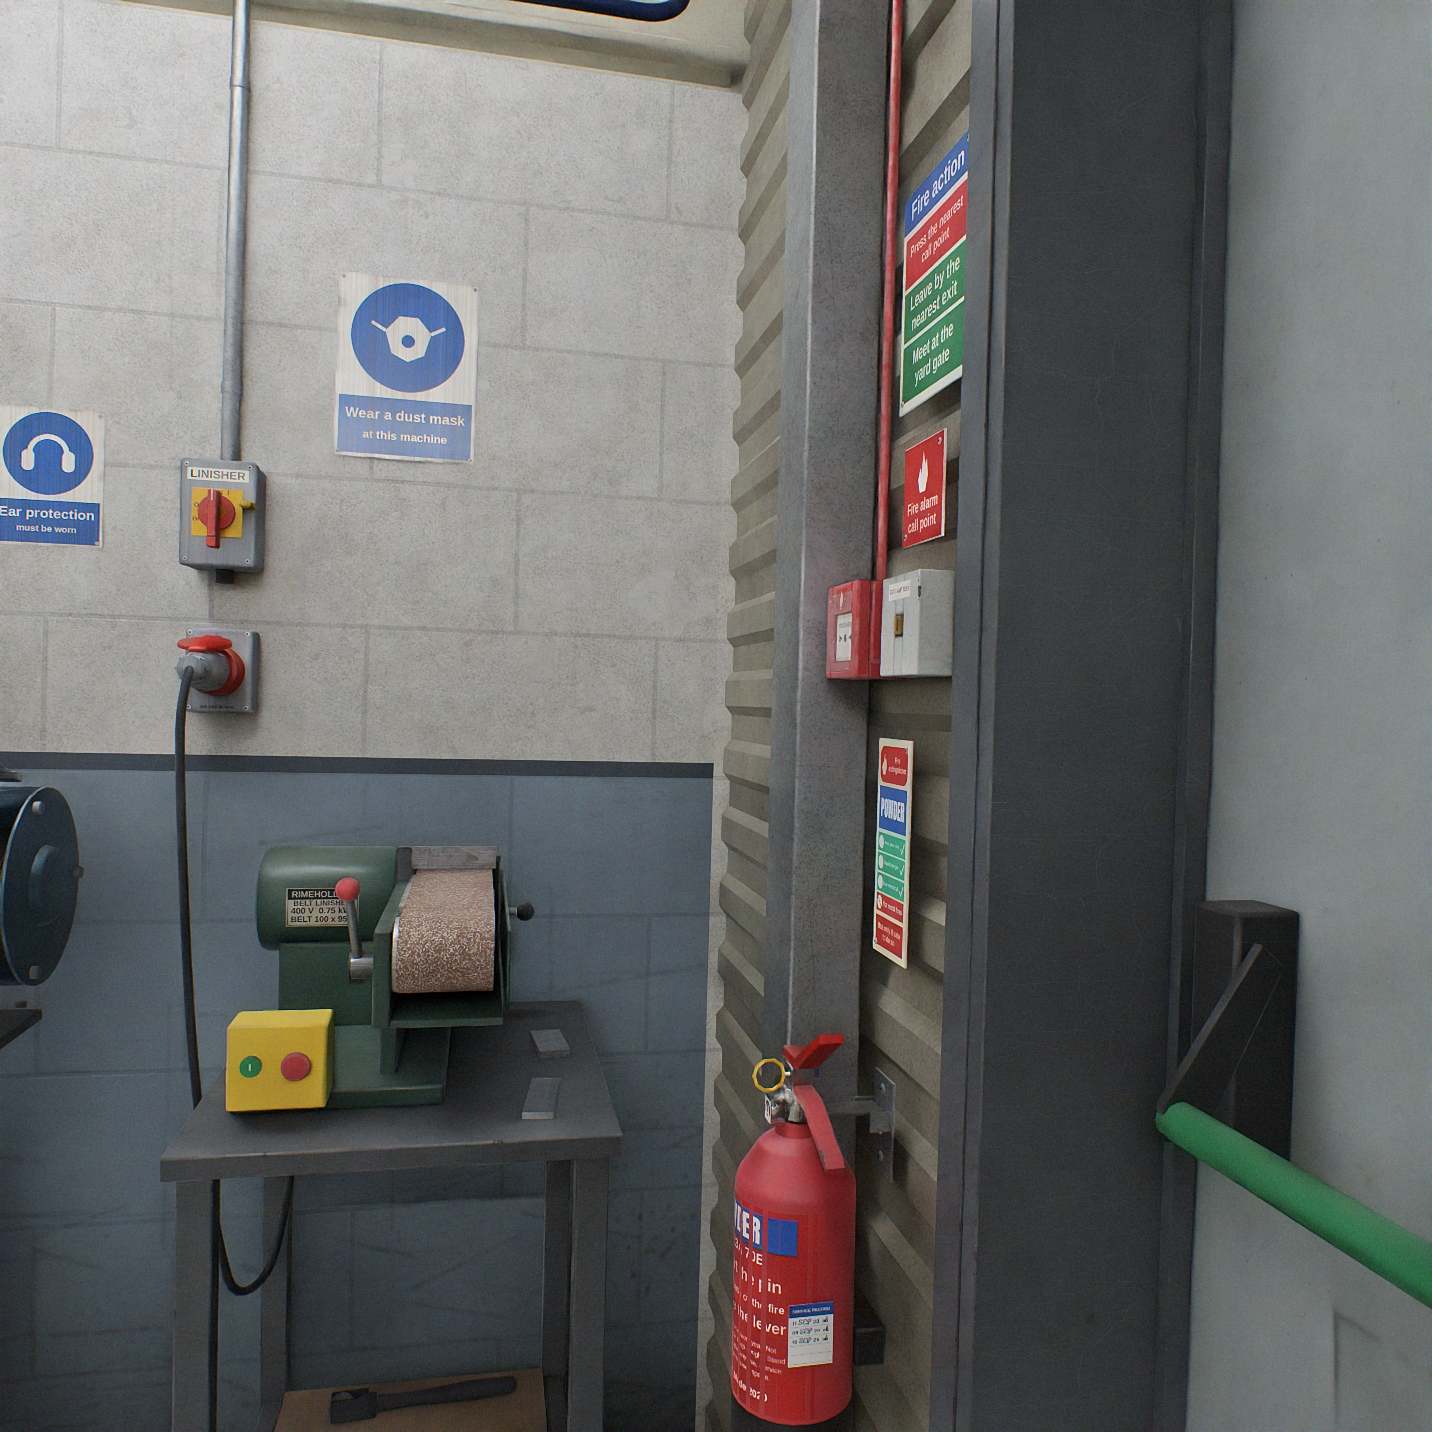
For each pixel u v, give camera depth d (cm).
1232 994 73.3
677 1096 183.1
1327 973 73.1
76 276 161.9
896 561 108.4
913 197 101.3
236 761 167.7
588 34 177.7
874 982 114.4
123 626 164.1
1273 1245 77.3
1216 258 84.5
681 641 181.9
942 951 95.4
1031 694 83.3
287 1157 112.1
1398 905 67.5
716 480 182.7
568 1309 179.9
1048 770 83.7
